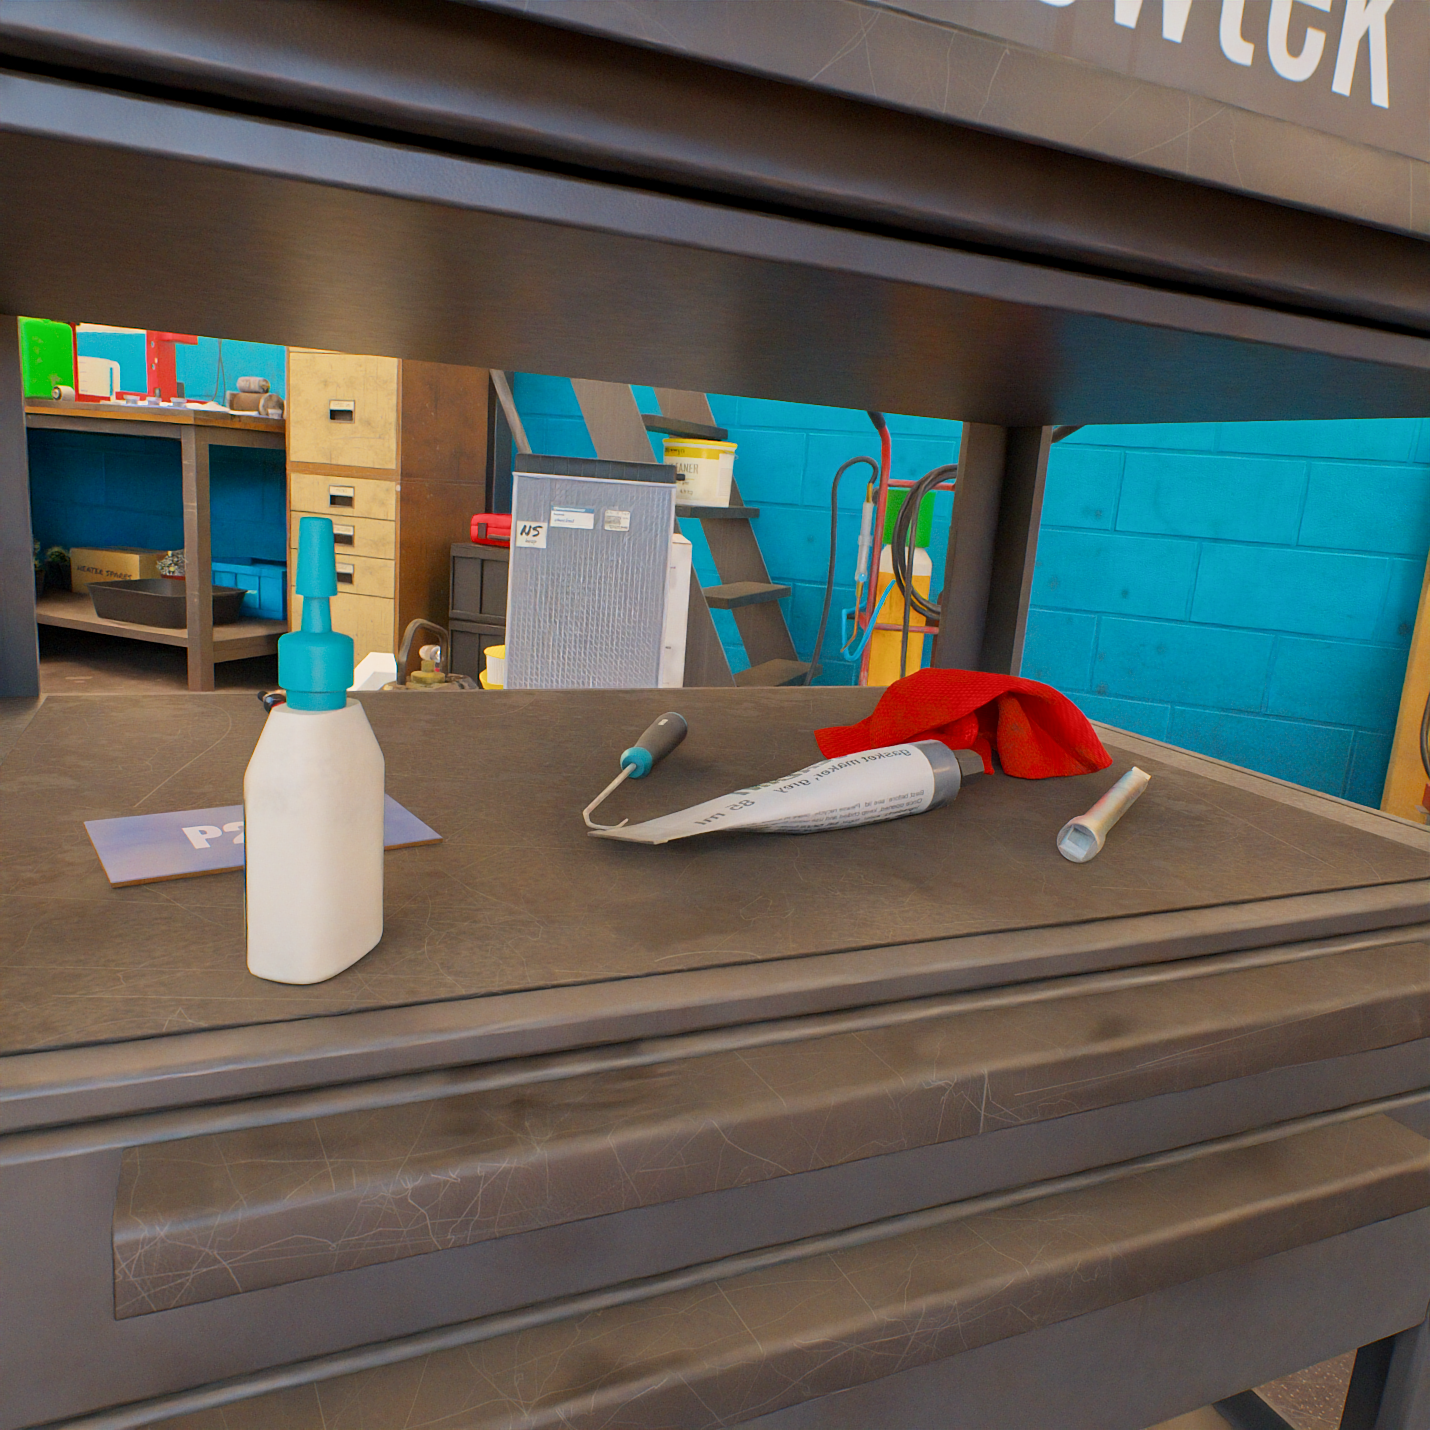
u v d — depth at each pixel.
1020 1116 0.335
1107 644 3.062
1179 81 0.313
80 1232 0.260
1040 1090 0.337
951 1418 0.402
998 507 0.863
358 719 0.312
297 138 0.240
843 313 0.367
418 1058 0.289
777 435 3.317
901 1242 0.366
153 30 0.214
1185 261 0.328
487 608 3.219
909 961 0.356
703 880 0.409
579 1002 0.312
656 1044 0.320
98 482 4.406
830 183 0.277
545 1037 0.303
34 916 0.336
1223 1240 0.393
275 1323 0.285
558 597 2.217
